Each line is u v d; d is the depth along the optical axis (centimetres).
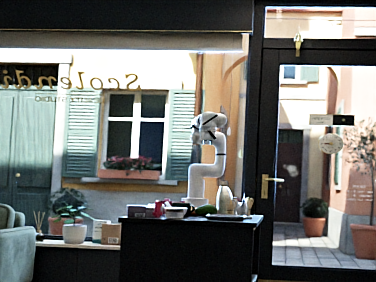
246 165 524.9
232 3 525.0
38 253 507.7
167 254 300.5
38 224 517.5
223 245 298.0
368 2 523.6
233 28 523.4
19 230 473.0
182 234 300.4
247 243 296.9
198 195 370.2
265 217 521.9
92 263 502.5
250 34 526.3
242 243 297.1
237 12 524.0
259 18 532.2
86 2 538.2
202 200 368.6
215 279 297.3
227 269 297.0
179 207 322.3
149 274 300.7
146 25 531.3
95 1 537.4
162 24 530.0
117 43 541.3
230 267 297.0
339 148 520.1
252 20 522.3
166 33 537.4
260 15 532.3
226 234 298.2
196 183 370.5
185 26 527.8
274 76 529.0
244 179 524.3
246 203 362.1
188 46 534.7
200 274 298.2
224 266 297.3
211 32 525.1
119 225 509.5
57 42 546.9
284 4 531.2
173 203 327.7
